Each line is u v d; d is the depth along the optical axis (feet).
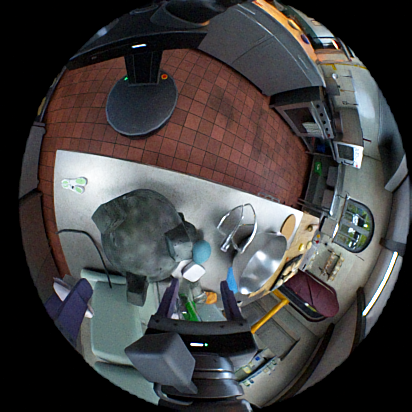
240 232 1.510
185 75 2.798
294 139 6.197
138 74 1.405
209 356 0.166
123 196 0.613
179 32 0.329
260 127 4.758
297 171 7.157
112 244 0.533
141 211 0.617
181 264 1.235
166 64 2.342
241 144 4.563
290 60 1.655
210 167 4.254
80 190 0.561
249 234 1.609
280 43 1.182
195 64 2.743
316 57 1.235
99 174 0.656
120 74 1.745
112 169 0.706
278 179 6.247
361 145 2.232
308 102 2.770
